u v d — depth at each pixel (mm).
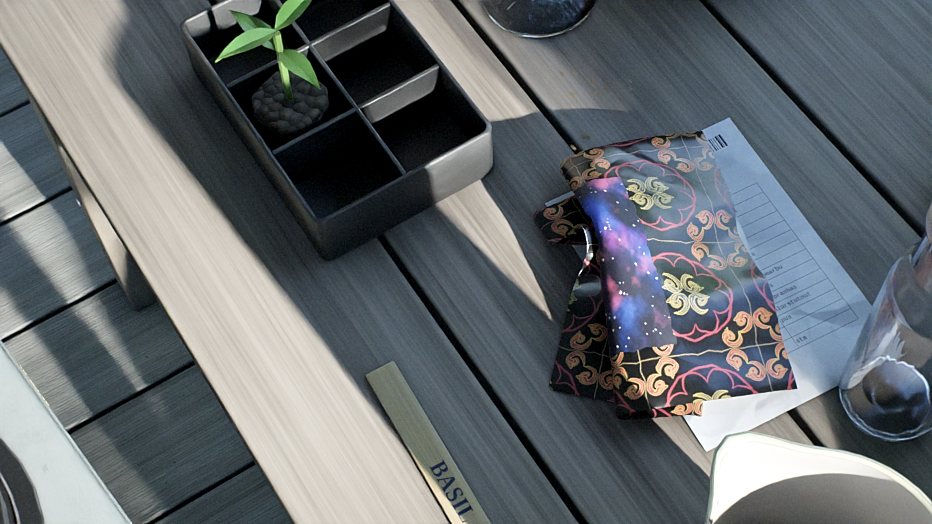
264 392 873
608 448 846
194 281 911
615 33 986
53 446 615
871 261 896
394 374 871
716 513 643
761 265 896
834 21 982
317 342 887
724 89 961
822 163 931
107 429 1749
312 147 916
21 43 1004
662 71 970
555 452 846
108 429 1748
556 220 914
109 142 963
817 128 944
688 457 842
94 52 998
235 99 937
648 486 834
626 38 984
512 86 970
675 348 845
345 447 854
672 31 985
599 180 893
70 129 969
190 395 1764
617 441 848
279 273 911
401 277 905
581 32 988
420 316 892
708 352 850
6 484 606
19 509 600
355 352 882
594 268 870
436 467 842
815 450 626
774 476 650
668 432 849
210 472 1717
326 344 886
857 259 897
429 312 916
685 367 844
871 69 963
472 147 901
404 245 916
